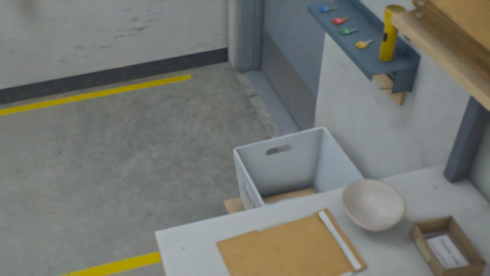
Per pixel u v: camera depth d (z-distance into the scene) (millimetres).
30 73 2969
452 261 1084
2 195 2492
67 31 2873
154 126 2814
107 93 3061
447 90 1285
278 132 2725
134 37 2995
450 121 1296
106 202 2423
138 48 3043
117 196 2448
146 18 2943
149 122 2842
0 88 2979
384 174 1655
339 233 1157
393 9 1333
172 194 2439
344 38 1498
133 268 2145
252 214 1217
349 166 1719
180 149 2667
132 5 2876
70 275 2135
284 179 1926
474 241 1129
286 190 1957
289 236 1152
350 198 1198
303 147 1872
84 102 3007
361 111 1723
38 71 2974
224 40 3154
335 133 1946
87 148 2710
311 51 2392
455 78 831
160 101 2977
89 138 2769
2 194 2497
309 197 1246
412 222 1175
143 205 2398
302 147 1871
